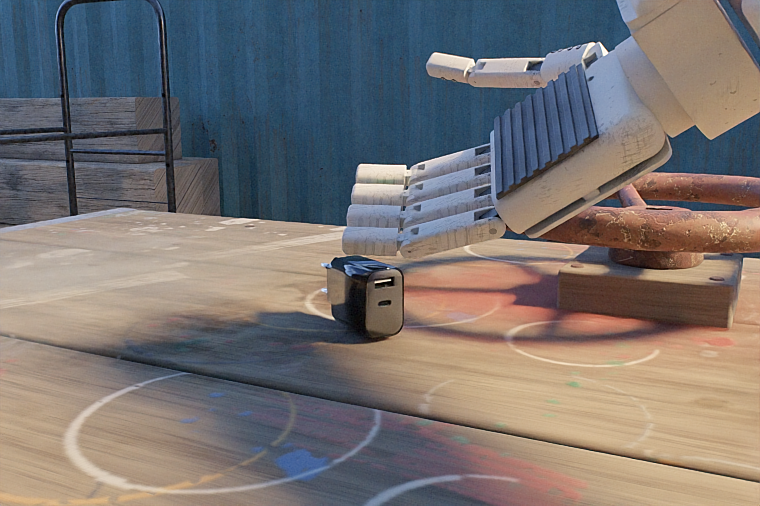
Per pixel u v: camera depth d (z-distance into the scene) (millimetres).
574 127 373
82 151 2930
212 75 3695
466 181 427
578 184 370
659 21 326
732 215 425
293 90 3546
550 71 446
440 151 3247
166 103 2725
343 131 3466
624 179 369
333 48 3412
